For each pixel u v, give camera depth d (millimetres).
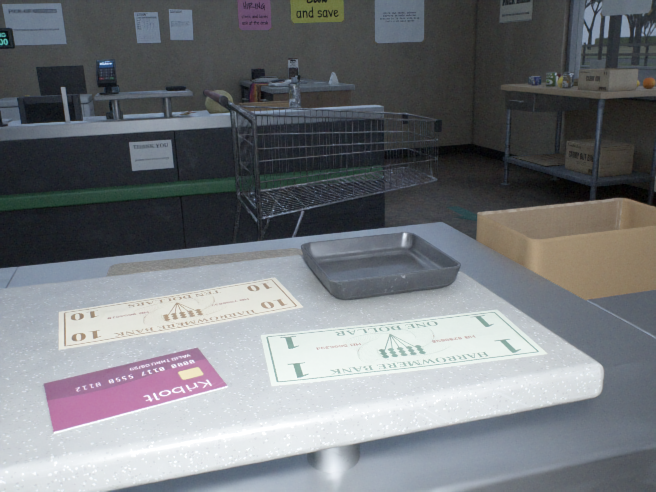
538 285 919
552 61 5880
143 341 400
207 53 6453
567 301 859
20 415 321
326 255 534
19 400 335
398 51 6973
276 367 359
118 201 3191
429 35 7017
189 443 298
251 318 429
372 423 321
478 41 7117
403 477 462
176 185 3239
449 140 7417
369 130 3462
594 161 4548
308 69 6765
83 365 371
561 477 475
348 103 5185
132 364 368
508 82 6623
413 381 341
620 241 1037
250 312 437
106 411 320
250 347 387
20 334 416
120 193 3176
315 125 3375
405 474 465
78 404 328
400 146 7275
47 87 3049
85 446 293
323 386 339
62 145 3072
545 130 6096
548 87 5013
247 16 6459
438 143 7390
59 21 6022
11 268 1069
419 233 1194
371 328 406
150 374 356
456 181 5944
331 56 6793
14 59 6010
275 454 311
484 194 5390
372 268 511
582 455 481
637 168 4996
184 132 3207
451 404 331
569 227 1227
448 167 6643
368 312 433
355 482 459
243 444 305
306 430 312
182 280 505
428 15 6954
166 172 3236
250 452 307
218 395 334
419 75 7109
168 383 346
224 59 6512
